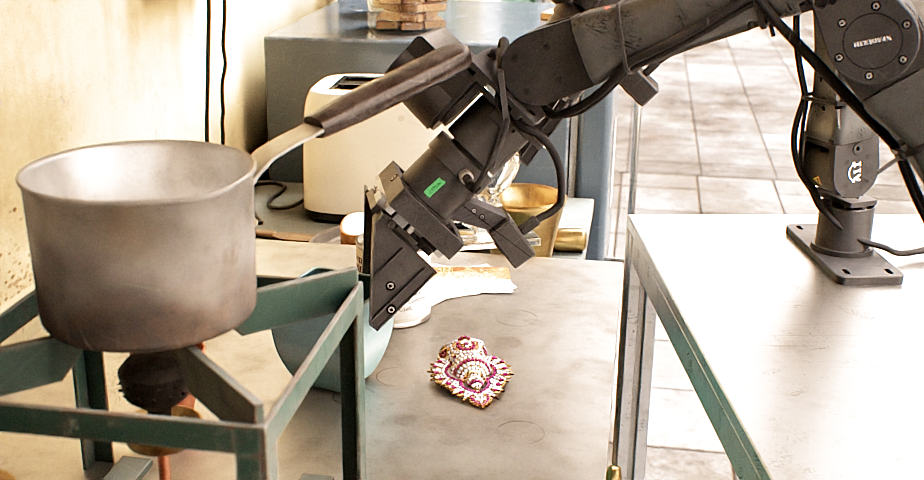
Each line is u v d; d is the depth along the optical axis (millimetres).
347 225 1511
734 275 1294
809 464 900
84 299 653
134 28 1446
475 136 953
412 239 955
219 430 614
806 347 1110
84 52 1320
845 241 1319
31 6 1200
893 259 1346
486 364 1028
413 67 814
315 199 1648
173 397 726
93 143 1356
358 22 1953
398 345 1111
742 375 1051
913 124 832
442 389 1022
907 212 4238
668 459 2531
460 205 978
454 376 1047
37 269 672
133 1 1439
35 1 1207
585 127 1769
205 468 891
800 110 1296
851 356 1091
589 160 1785
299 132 767
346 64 1802
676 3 864
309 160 1635
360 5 2157
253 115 1915
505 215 995
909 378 1046
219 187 753
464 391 1006
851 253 1318
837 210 1312
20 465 894
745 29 860
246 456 617
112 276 644
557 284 1266
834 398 1008
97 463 897
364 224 1030
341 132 1603
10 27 1163
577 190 1806
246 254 694
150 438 624
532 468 893
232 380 635
